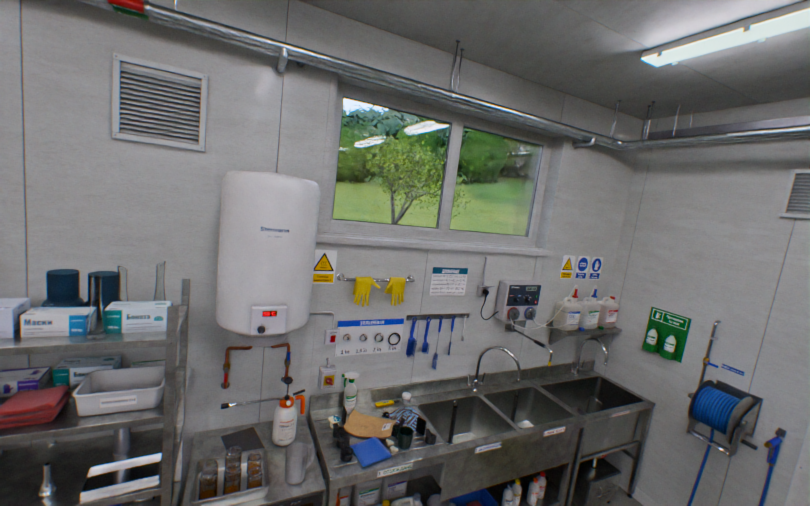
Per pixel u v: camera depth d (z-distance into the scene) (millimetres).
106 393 1457
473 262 2641
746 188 2507
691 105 2657
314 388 2279
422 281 2482
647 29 1720
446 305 2605
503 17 1775
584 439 2703
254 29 1799
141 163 1700
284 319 1637
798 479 2205
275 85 1883
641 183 3160
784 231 2323
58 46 1511
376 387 2465
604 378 3307
